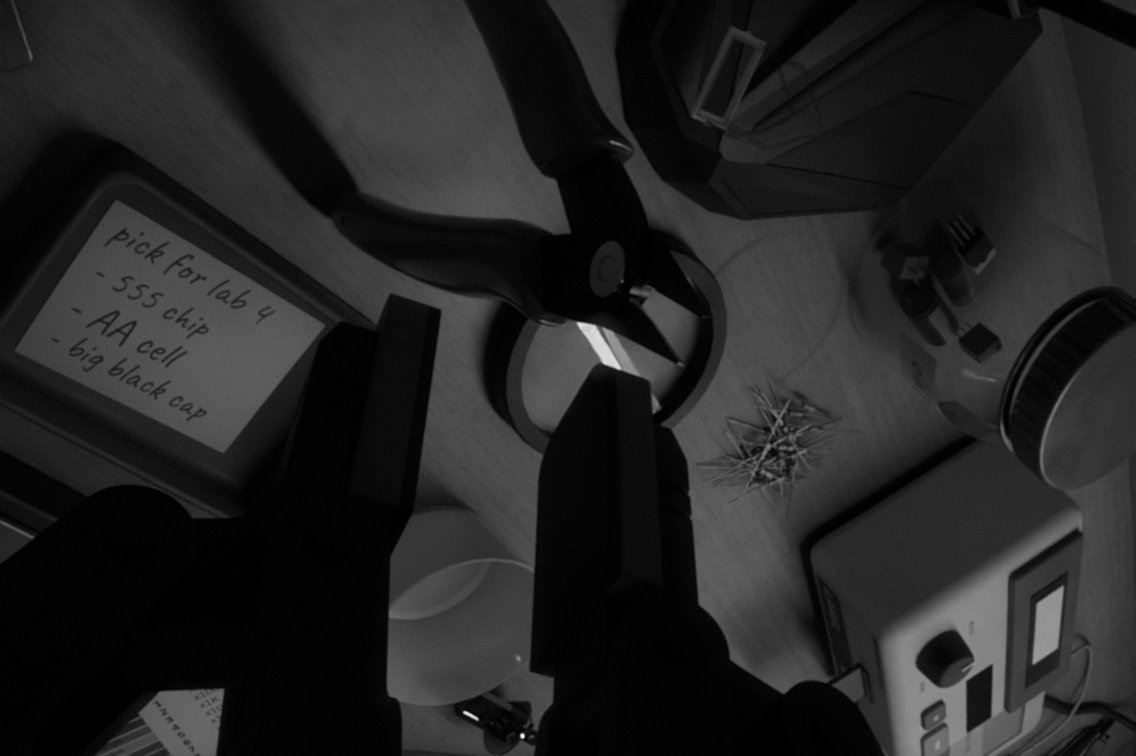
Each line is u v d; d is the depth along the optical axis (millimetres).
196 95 219
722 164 247
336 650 97
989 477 361
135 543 95
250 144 230
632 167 263
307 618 98
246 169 234
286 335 263
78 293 238
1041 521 342
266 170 236
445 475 313
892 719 392
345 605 100
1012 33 235
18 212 223
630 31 235
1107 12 189
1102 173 337
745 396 330
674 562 124
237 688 114
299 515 105
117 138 220
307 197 243
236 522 108
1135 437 271
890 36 227
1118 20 186
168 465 270
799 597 411
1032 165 301
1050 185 309
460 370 290
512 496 327
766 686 117
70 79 208
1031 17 233
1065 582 353
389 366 123
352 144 238
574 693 119
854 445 362
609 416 130
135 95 215
